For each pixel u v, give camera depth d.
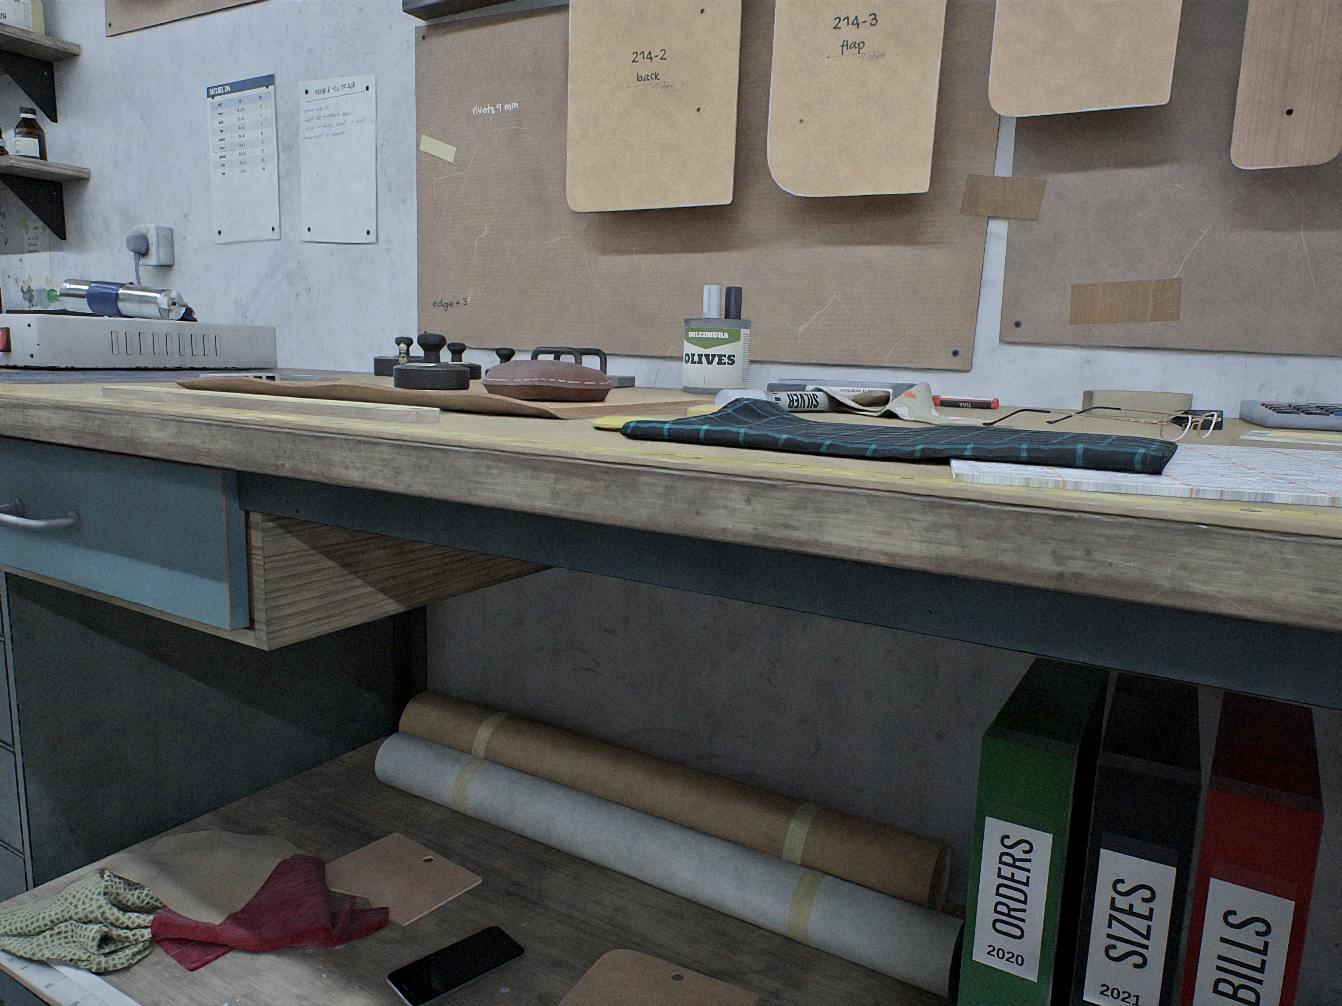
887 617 0.422
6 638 1.139
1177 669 0.362
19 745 1.158
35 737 1.170
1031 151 1.042
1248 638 0.348
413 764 1.347
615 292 1.359
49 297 1.422
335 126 1.625
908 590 0.415
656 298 1.324
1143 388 1.019
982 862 0.784
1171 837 0.705
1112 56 0.943
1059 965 0.834
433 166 1.515
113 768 1.260
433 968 0.970
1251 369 0.964
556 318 1.421
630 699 1.446
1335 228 0.908
